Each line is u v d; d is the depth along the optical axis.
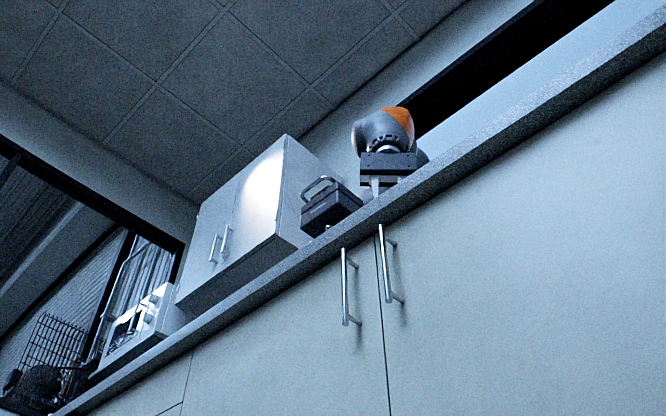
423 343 0.760
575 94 0.786
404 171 1.119
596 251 0.642
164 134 3.046
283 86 2.829
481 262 0.765
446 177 0.900
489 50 2.207
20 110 2.771
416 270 0.855
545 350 0.619
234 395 1.035
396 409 0.730
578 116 0.785
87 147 3.007
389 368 0.781
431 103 2.387
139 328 2.139
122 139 3.069
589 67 0.767
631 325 0.560
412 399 0.720
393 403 0.740
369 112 2.614
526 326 0.656
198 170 3.238
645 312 0.557
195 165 3.210
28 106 2.827
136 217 3.010
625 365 0.542
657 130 0.669
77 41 2.632
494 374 0.651
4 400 1.958
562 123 0.801
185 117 2.965
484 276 0.747
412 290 0.836
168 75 2.779
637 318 0.560
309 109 2.931
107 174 3.016
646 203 0.626
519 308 0.677
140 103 2.893
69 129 2.973
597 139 0.735
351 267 0.987
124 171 3.128
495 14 2.265
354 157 2.470
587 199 0.693
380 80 2.724
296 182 2.081
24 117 2.769
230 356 1.127
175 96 2.869
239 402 1.010
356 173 2.373
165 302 2.138
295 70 2.762
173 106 2.913
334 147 2.682
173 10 2.531
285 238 1.819
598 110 0.763
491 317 0.701
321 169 2.306
